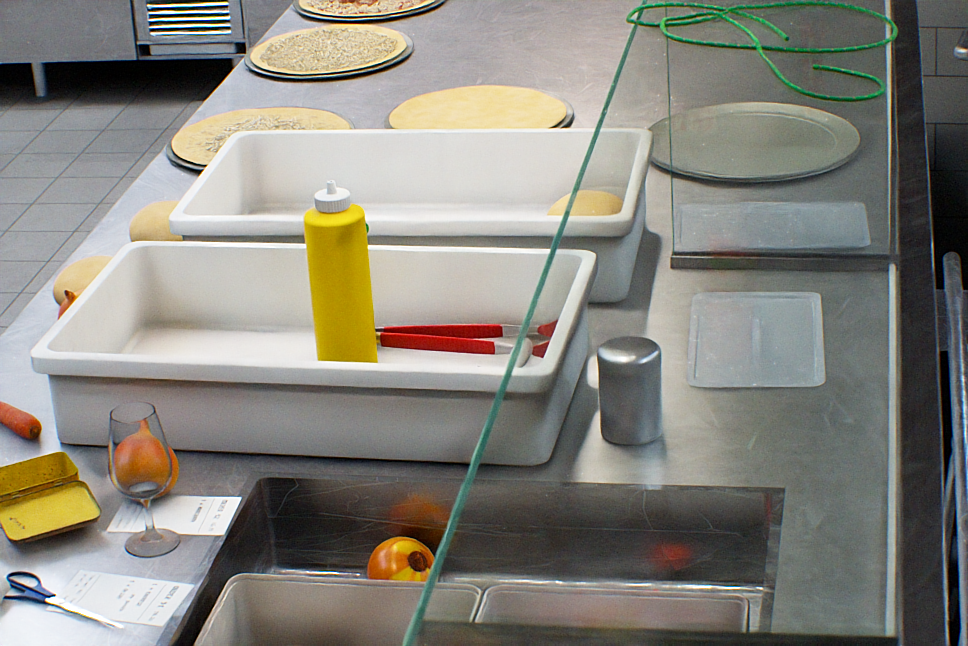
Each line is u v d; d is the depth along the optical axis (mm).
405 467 2327
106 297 2561
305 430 2341
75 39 6451
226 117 3422
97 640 2040
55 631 2058
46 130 6376
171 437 2382
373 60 3647
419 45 3751
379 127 3360
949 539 3332
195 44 6403
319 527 2341
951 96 4359
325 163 3005
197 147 3304
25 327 2738
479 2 3979
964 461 2397
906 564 1276
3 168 6090
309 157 3005
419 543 2280
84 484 2269
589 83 3496
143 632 2049
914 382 1498
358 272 2464
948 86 4351
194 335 2656
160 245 2641
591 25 3798
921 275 1667
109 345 2575
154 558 2179
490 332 2573
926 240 1731
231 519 2244
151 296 2672
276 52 3713
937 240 4497
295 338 2628
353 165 2999
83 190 5870
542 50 3678
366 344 2503
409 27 3857
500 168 2965
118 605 2096
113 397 2376
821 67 2146
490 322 2590
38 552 2202
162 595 2109
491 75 3567
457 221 2654
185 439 2379
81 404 2389
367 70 3604
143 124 6357
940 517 1324
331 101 3496
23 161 6132
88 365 2351
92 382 2373
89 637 2045
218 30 6373
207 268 2640
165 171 3242
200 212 2821
